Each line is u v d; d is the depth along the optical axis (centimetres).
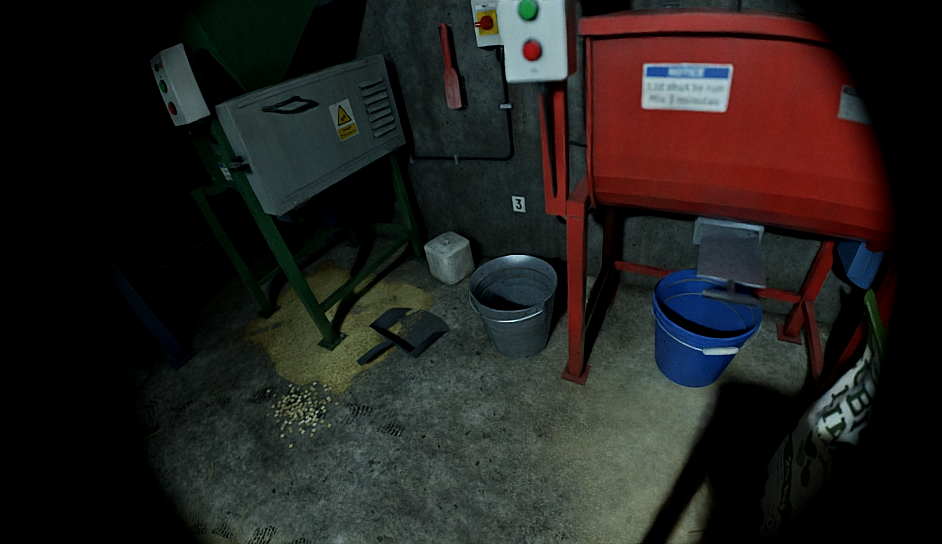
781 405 94.3
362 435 107.8
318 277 182.8
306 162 108.2
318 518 88.1
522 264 128.7
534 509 84.9
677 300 113.6
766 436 88.4
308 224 237.7
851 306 99.5
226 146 93.5
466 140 142.5
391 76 140.5
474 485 91.8
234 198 182.2
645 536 75.7
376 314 153.1
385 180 179.2
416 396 117.2
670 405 101.6
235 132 88.7
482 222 165.0
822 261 93.0
